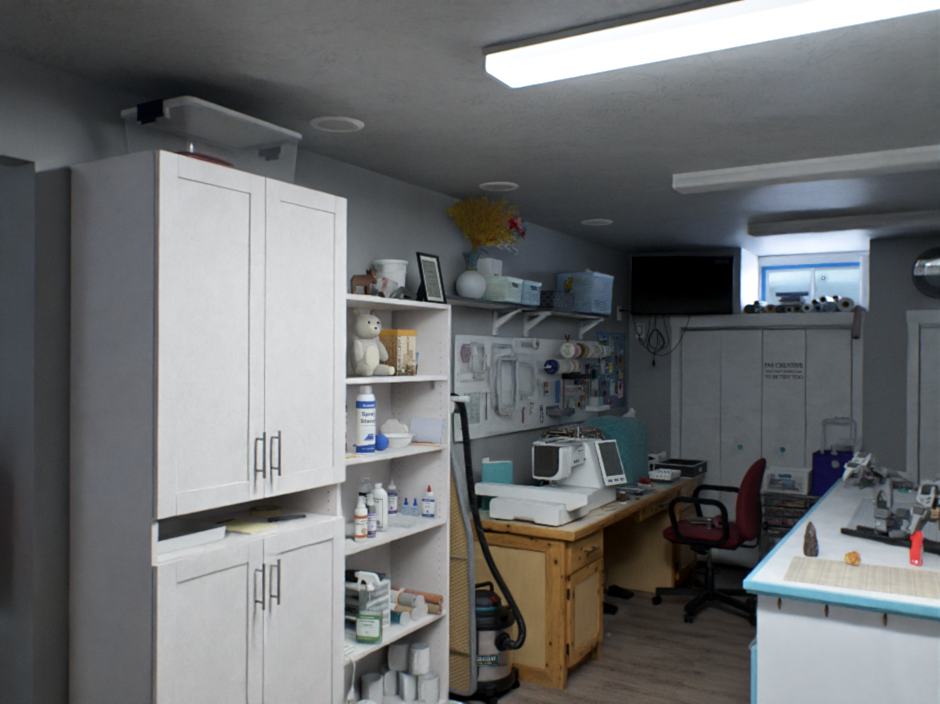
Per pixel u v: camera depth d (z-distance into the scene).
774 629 2.475
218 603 2.349
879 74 2.331
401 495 3.667
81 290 2.327
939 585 2.431
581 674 4.020
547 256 5.156
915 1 1.711
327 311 2.751
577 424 5.101
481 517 4.111
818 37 2.065
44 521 2.304
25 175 2.298
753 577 2.523
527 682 3.918
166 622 2.184
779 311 5.902
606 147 3.162
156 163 2.163
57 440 2.336
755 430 5.975
